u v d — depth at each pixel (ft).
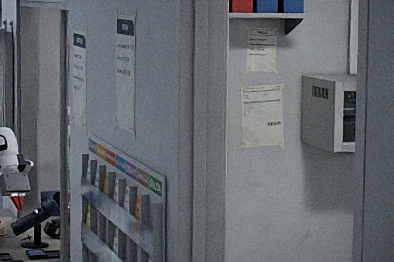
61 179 13.352
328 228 18.739
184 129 8.182
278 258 18.527
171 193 8.406
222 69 8.223
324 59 18.422
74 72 11.828
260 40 18.061
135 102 9.393
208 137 8.242
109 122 10.328
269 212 18.401
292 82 18.297
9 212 16.475
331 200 18.705
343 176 18.727
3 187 14.803
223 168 8.321
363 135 5.266
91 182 10.748
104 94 10.505
